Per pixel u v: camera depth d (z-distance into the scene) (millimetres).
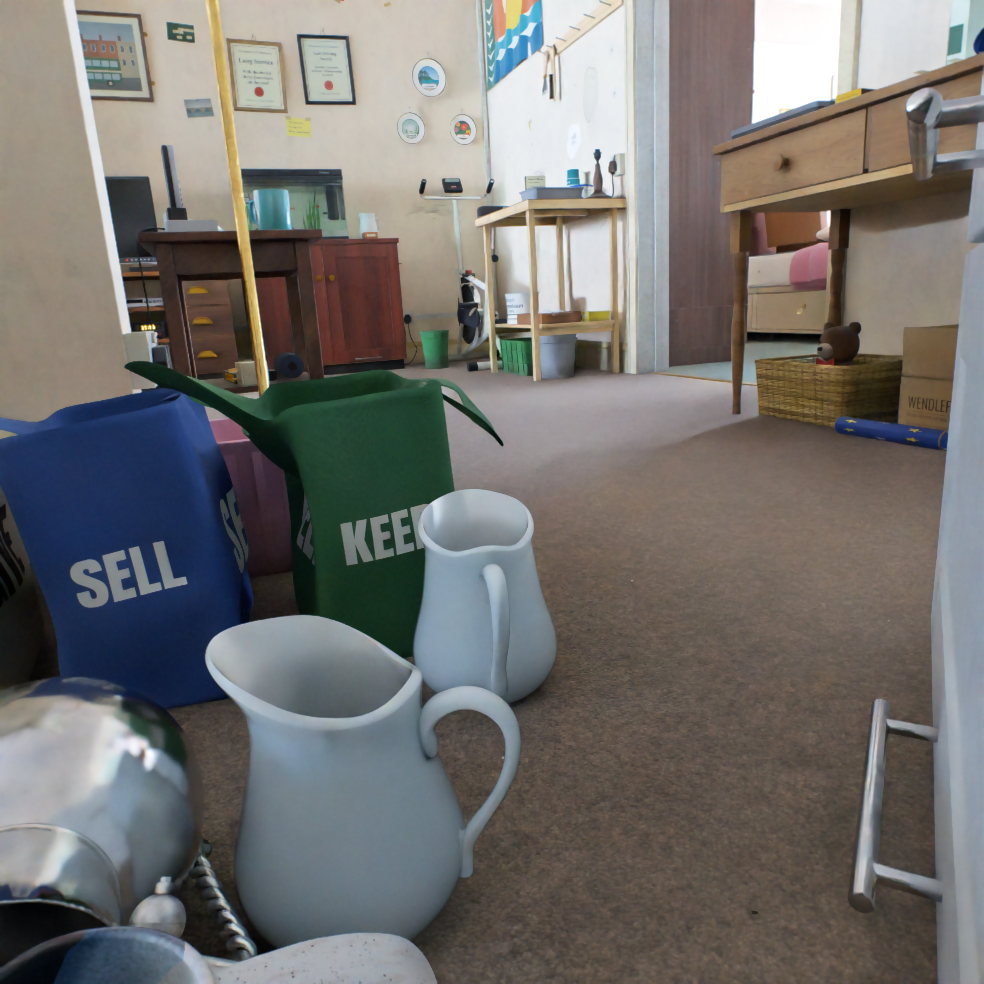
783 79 5919
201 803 428
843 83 2136
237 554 748
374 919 385
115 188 3903
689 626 809
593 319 3421
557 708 662
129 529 654
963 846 353
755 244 6059
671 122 3419
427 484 739
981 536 412
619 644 777
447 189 4615
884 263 2108
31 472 623
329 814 381
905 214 2024
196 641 687
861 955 402
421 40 4501
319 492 695
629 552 1053
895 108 1507
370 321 4353
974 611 416
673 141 3443
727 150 1974
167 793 389
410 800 401
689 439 1838
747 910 435
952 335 1550
